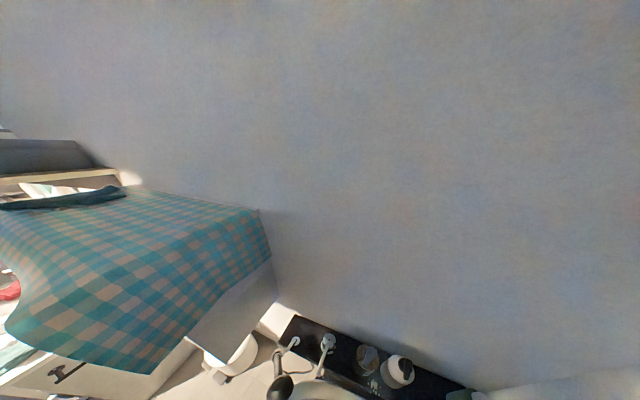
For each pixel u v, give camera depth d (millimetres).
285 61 218
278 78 232
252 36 216
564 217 199
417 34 163
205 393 972
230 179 394
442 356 478
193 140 367
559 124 161
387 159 238
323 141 258
